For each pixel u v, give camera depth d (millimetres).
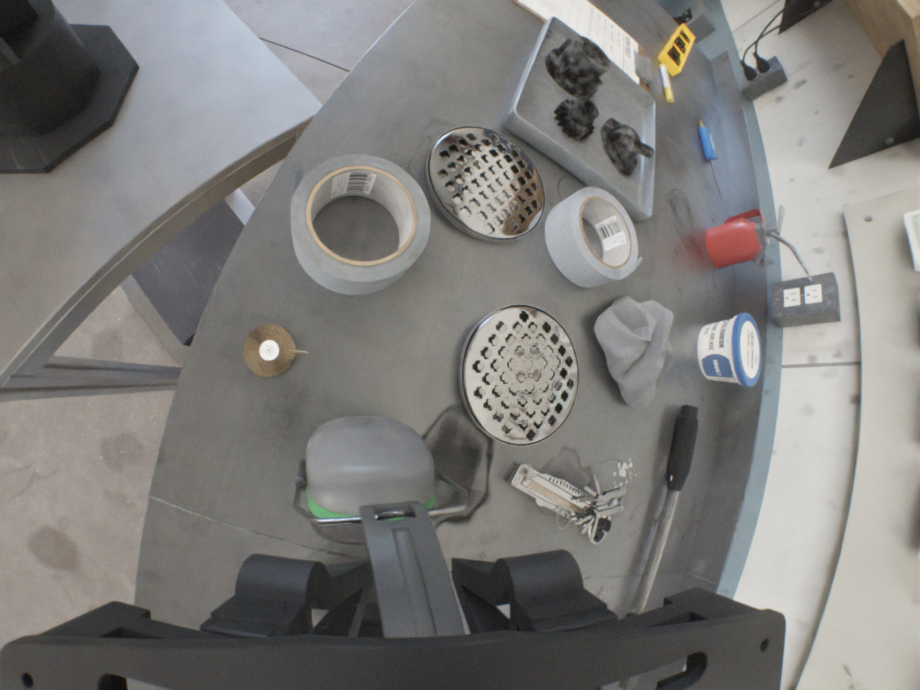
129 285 731
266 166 322
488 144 342
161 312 700
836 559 275
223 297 238
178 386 221
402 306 298
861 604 215
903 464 230
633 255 361
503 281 340
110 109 201
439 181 303
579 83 389
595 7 474
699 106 610
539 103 375
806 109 447
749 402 484
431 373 306
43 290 189
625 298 379
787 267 475
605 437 388
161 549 203
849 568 246
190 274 733
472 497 316
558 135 382
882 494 242
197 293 741
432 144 316
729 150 635
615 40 479
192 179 251
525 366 343
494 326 318
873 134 297
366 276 242
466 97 336
